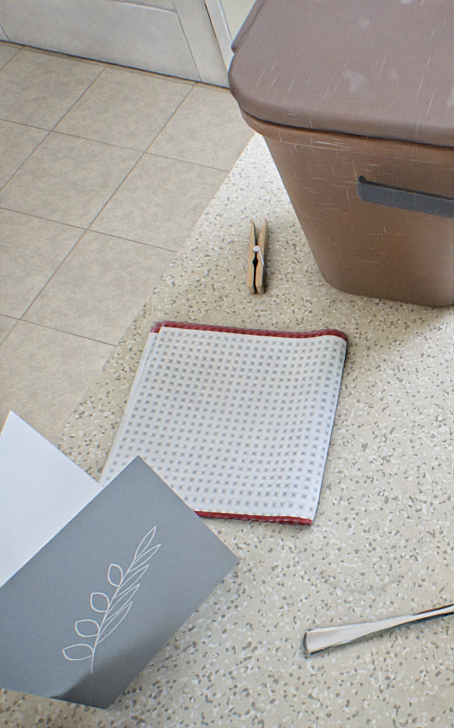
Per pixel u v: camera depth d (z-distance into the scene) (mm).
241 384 488
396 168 397
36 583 281
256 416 476
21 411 1520
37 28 2059
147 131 1958
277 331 508
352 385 495
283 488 445
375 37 396
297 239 561
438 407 486
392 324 521
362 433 476
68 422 480
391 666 403
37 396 1539
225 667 402
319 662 404
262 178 595
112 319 1641
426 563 432
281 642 409
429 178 399
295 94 372
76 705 392
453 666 403
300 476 448
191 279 541
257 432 470
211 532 382
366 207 433
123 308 1657
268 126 380
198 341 504
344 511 449
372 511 449
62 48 2098
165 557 355
